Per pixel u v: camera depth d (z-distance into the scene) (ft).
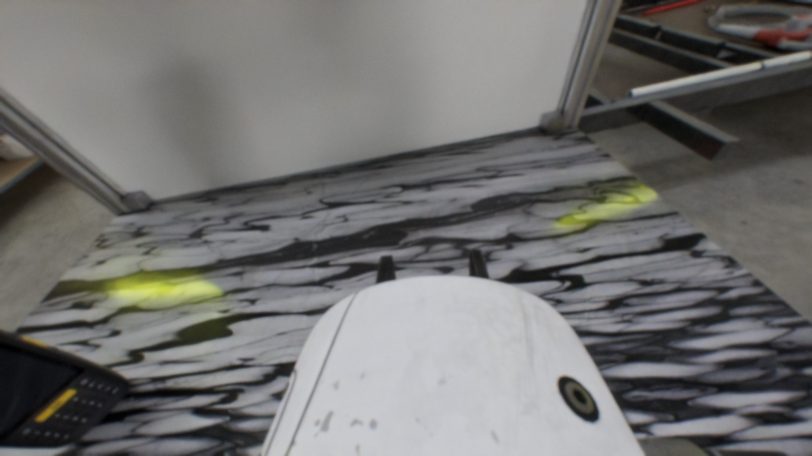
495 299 0.197
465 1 1.258
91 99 1.355
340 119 1.580
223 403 0.915
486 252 1.175
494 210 1.333
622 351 0.857
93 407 0.903
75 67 1.257
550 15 1.342
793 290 3.555
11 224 7.224
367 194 1.552
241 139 1.593
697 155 5.450
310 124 1.579
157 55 1.260
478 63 1.457
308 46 1.306
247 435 0.844
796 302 3.457
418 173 1.618
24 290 5.500
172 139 1.544
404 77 1.460
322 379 0.170
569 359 0.171
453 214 1.353
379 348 0.170
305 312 1.100
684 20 6.182
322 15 1.229
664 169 5.317
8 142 7.903
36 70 1.248
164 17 1.169
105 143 1.515
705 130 3.139
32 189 8.410
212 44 1.255
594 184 1.359
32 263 6.033
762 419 0.714
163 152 1.591
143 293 1.286
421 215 1.379
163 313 1.193
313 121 1.569
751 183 4.801
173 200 1.783
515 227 1.245
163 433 0.881
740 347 0.824
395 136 1.702
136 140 1.524
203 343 1.071
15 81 1.269
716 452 0.166
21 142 1.369
